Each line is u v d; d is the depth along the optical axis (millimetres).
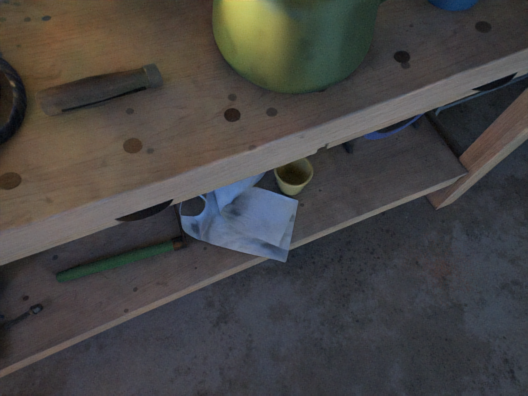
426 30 552
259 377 1184
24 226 407
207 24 539
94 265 1023
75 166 437
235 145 460
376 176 1214
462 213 1451
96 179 432
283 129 473
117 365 1182
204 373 1182
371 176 1213
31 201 417
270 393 1169
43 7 530
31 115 461
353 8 409
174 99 483
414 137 1283
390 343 1245
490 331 1281
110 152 447
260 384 1177
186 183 460
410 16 562
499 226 1437
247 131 469
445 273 1351
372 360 1221
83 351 1195
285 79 457
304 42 419
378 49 535
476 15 566
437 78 518
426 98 538
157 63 505
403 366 1220
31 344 970
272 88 474
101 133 457
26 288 1023
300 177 1189
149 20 535
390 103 506
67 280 1023
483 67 533
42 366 1177
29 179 428
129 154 447
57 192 423
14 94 458
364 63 524
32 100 470
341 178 1205
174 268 1058
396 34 548
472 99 1678
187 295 1273
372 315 1277
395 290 1316
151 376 1173
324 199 1170
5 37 505
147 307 1059
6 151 440
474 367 1234
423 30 552
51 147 445
